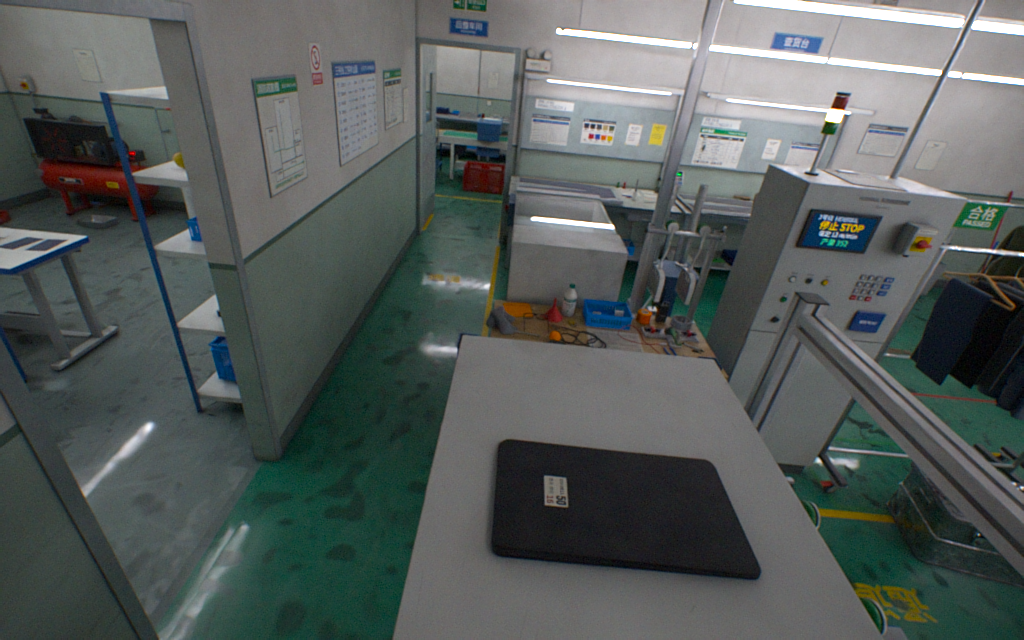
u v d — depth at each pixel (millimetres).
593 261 2688
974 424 3553
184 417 2854
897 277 2225
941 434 551
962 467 497
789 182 2177
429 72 5601
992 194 5445
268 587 2037
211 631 1870
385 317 4099
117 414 2823
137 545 2143
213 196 1892
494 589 477
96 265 4424
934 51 4770
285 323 2569
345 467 2640
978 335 2438
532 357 849
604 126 5200
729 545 533
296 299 2676
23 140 5477
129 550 2119
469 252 5580
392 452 2768
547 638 442
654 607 477
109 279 4219
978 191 5434
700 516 564
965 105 5001
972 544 2313
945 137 5163
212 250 2010
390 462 2701
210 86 1762
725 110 5107
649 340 2563
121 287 4118
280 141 2306
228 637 1857
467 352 843
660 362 875
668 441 691
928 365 2535
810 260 2199
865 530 2601
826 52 4808
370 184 3838
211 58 1752
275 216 2344
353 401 3121
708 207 4971
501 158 10632
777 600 496
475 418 695
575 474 603
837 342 713
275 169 2285
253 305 2220
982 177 5356
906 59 4813
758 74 4927
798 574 524
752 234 2462
